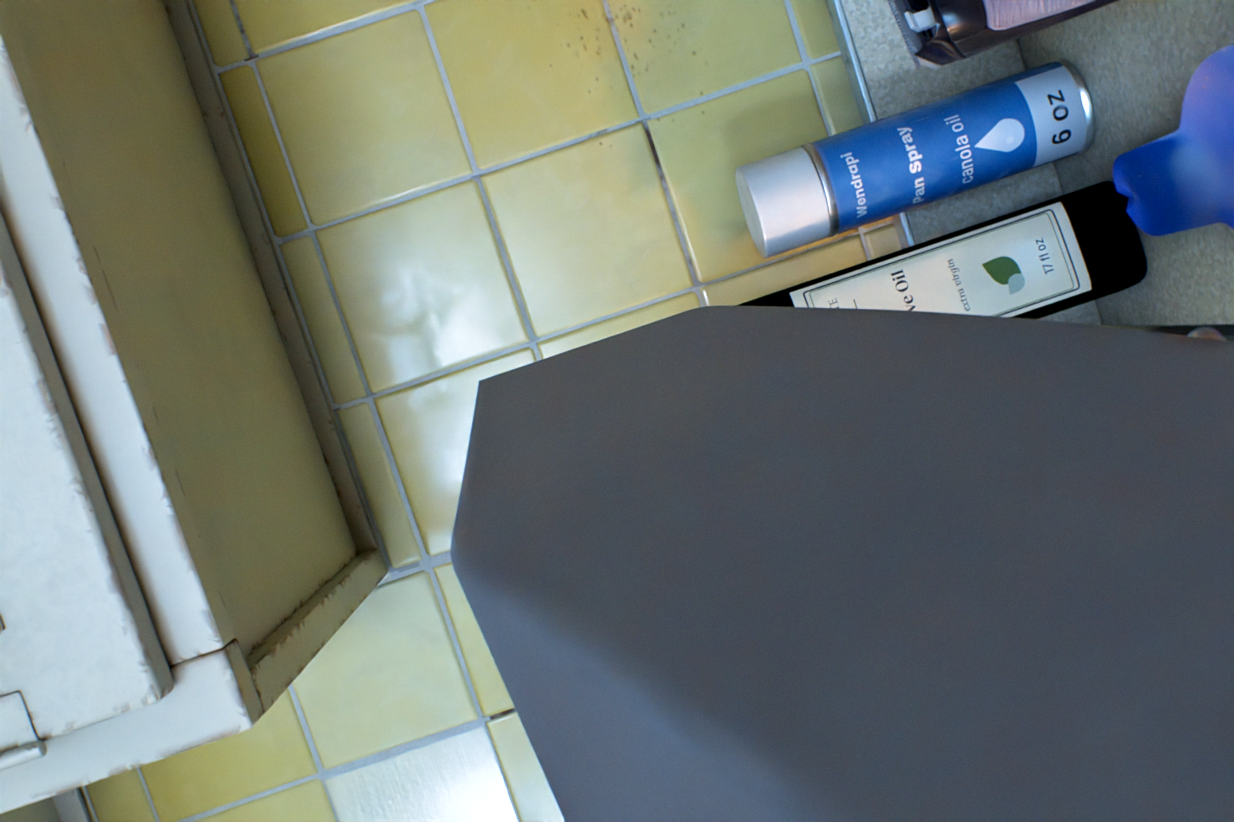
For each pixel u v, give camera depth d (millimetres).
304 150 749
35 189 455
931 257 665
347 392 761
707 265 763
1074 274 664
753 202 674
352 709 775
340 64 746
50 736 449
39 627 446
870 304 663
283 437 683
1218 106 526
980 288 663
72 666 447
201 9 741
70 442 445
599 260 761
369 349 759
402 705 776
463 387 763
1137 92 619
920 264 665
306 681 773
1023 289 663
